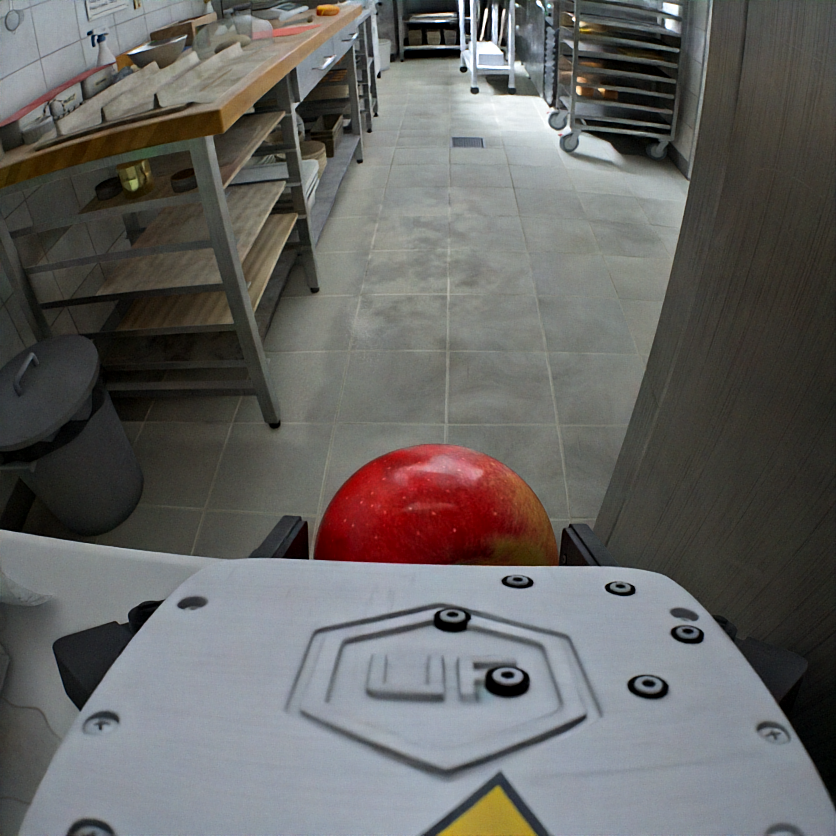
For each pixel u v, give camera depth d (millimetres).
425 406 1616
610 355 1735
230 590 94
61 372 1123
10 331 1301
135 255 1209
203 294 1473
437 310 1912
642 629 82
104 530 1342
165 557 339
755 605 297
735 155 308
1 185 970
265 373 1440
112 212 1118
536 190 2545
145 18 1681
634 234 2259
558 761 52
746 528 321
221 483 1459
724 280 352
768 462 297
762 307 300
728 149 324
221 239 1139
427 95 3774
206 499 1424
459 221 2335
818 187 219
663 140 2768
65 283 1558
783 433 280
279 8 1967
